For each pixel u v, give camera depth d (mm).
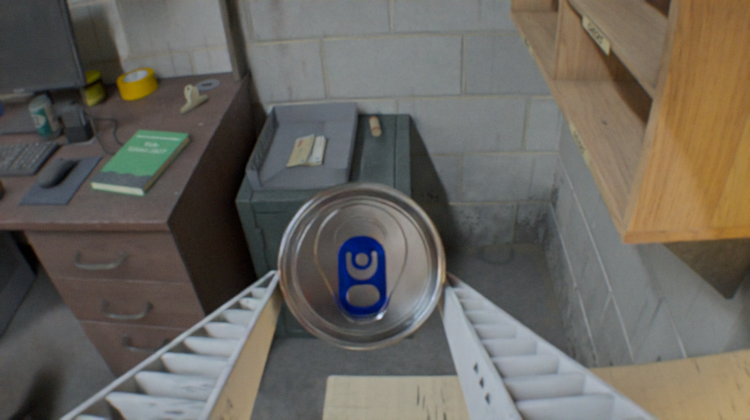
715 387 432
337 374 1521
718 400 420
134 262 1089
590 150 571
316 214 176
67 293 1185
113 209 1025
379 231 175
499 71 1497
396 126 1546
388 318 173
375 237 175
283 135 1533
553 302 1672
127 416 97
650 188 428
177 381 107
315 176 1355
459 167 1718
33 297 1821
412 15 1411
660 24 519
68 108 1219
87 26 1456
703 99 371
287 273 172
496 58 1473
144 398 97
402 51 1478
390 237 175
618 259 1127
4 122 1452
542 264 1815
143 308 1188
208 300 1205
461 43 1452
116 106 1427
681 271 817
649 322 943
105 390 98
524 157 1675
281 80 1555
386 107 1595
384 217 175
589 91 685
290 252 173
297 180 1347
